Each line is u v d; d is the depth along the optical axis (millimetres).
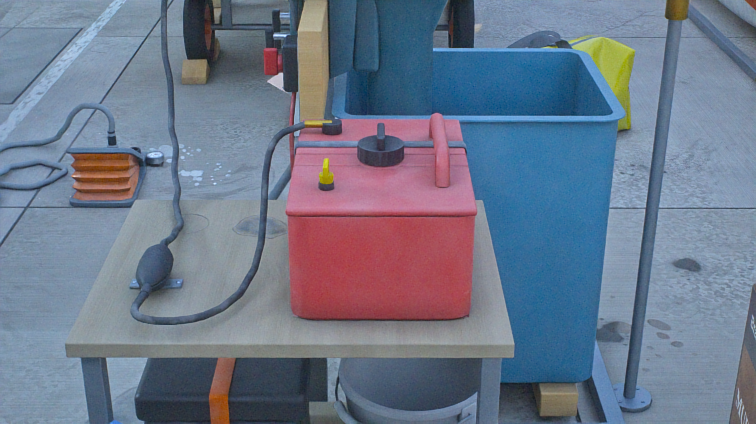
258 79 4459
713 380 2450
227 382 1740
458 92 2444
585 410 2343
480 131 2017
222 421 1726
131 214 1895
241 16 5387
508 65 2417
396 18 2098
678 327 2662
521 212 2090
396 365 1948
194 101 4204
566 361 2237
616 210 3290
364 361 1907
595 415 2327
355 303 1549
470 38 4399
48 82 4415
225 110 4109
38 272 2915
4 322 2675
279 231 1834
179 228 1797
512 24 5262
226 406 1713
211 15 4631
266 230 1838
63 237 3110
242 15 5405
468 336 1526
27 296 2795
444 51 2403
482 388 1559
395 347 1511
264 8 5534
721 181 3497
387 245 1509
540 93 2445
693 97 4264
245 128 3932
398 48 2135
